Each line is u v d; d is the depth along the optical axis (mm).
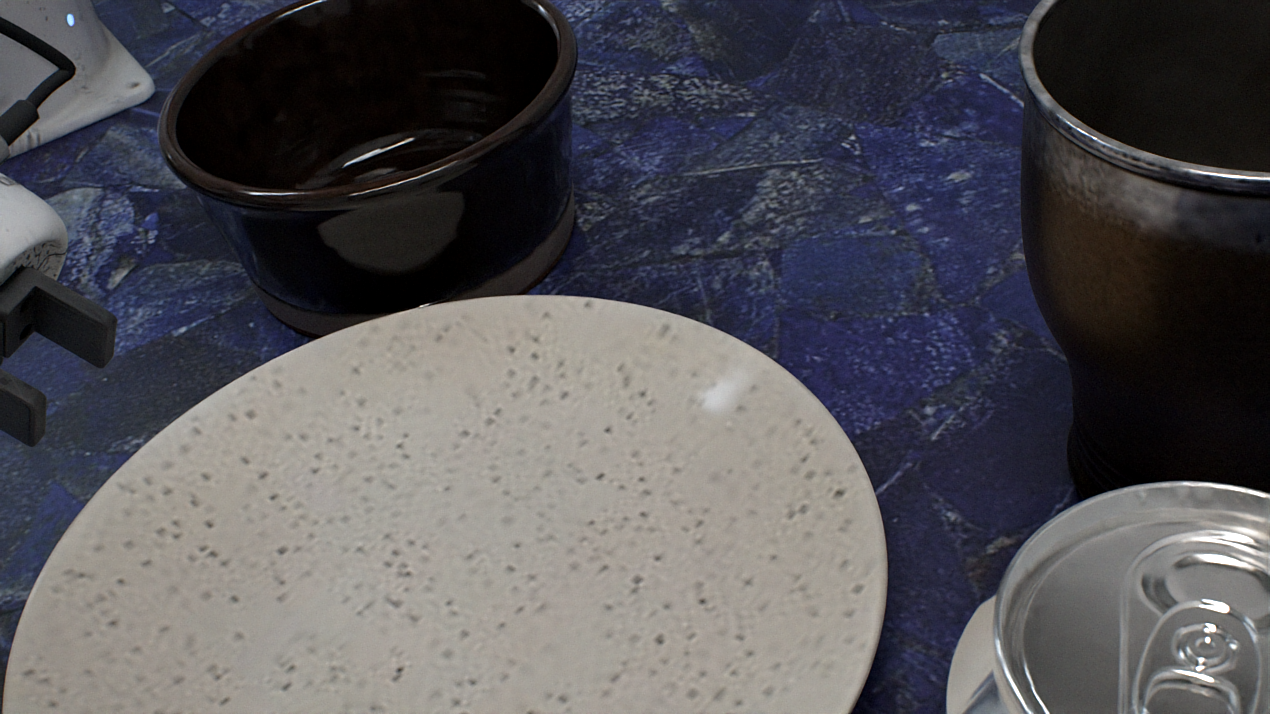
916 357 432
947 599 367
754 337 449
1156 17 350
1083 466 377
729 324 455
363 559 394
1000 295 447
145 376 478
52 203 564
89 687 365
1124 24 349
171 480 414
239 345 483
